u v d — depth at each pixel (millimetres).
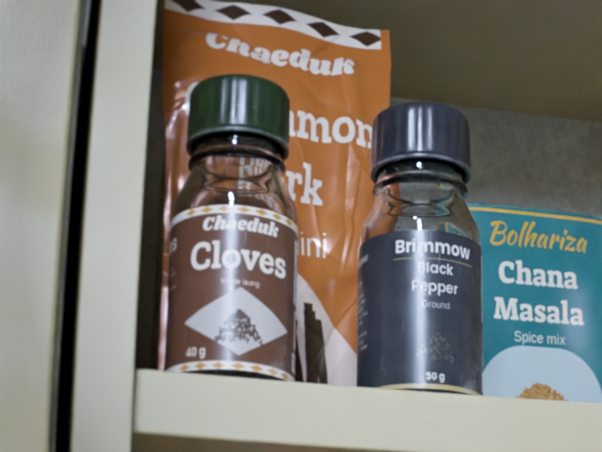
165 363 508
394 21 740
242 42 614
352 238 598
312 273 587
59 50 442
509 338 659
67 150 435
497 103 830
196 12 614
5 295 417
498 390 651
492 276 665
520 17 738
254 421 461
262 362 499
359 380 533
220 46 606
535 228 678
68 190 451
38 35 441
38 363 414
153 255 757
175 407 455
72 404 446
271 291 508
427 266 530
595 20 741
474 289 540
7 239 421
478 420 482
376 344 527
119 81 466
